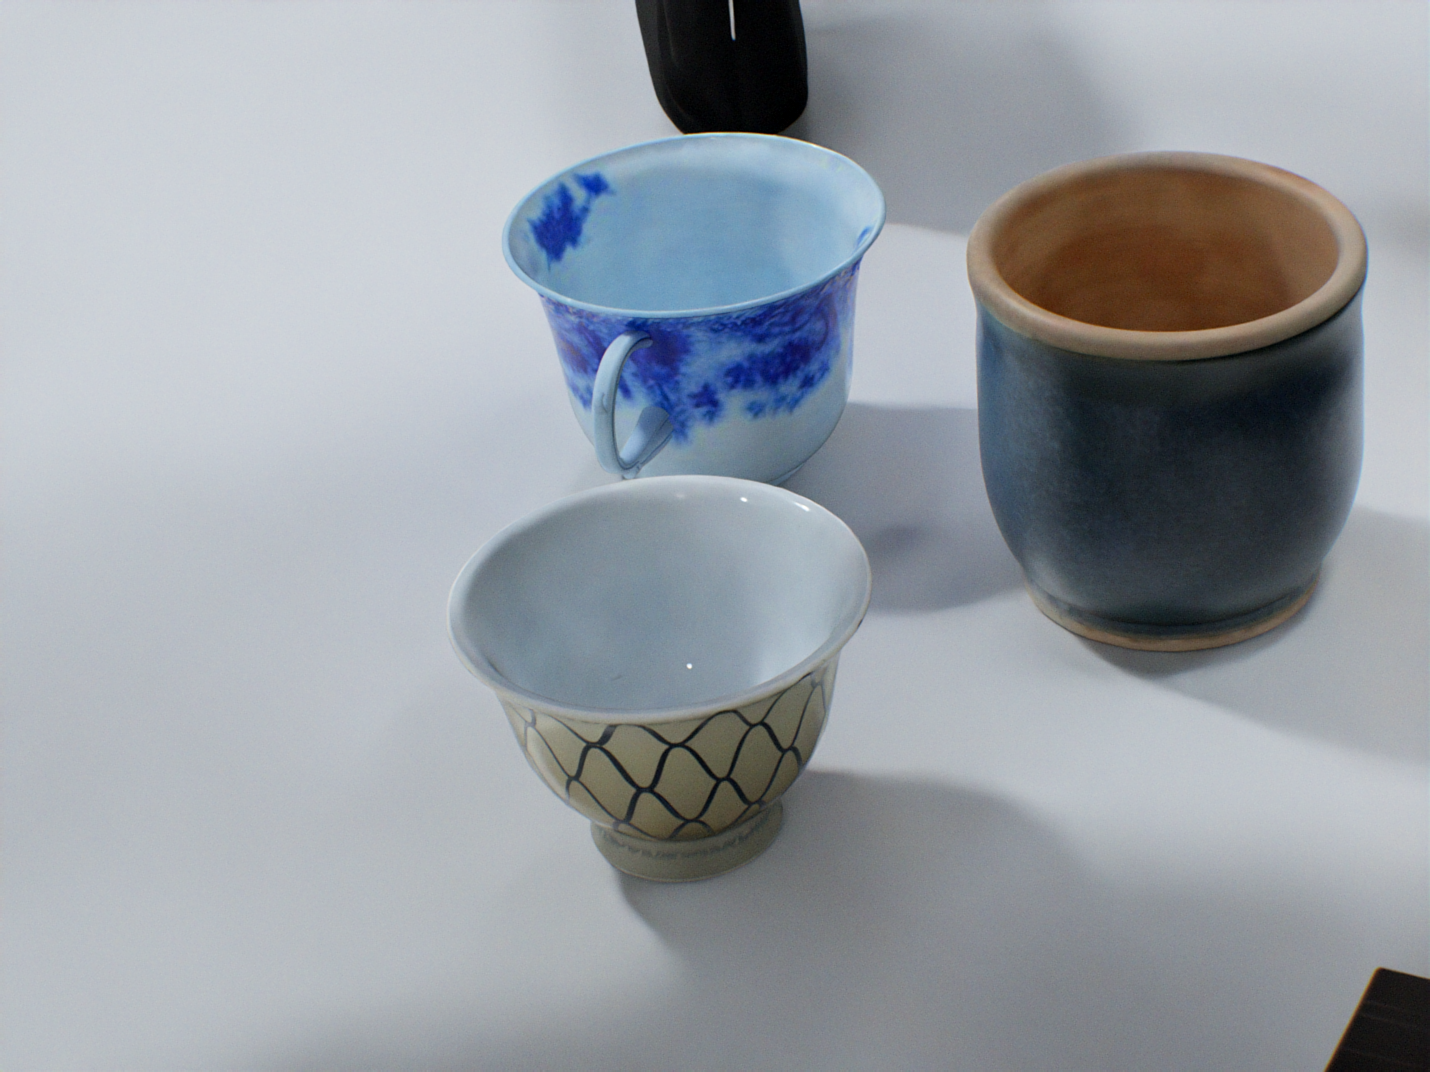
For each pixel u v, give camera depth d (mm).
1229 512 662
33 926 649
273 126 953
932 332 815
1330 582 708
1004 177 882
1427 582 704
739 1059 598
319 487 780
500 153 924
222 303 864
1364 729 663
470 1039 609
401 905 645
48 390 833
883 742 675
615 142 922
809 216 770
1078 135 900
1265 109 903
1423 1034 533
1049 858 638
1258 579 676
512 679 639
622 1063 600
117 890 657
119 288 877
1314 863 629
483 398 809
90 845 670
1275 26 948
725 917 632
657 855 640
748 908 634
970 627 707
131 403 823
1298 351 648
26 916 652
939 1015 603
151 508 780
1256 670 684
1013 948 617
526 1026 611
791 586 650
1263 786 651
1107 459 659
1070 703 680
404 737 692
